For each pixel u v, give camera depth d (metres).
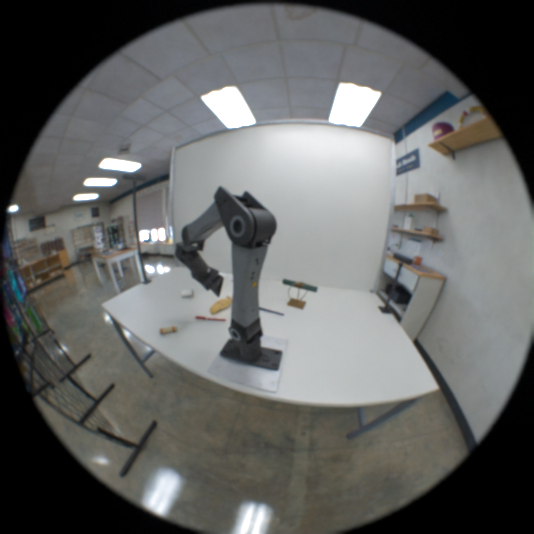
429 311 0.961
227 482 0.234
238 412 0.691
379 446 0.346
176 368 0.928
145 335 0.406
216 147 0.735
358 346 0.438
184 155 0.787
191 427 0.518
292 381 0.331
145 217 4.543
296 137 0.630
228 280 0.946
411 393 0.215
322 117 1.428
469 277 0.522
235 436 0.526
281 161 0.708
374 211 0.687
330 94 0.895
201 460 0.330
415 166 1.034
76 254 3.172
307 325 0.564
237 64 0.507
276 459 0.400
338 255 0.835
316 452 0.424
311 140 0.620
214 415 0.640
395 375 0.292
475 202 0.370
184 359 0.360
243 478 0.273
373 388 0.274
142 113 0.810
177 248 0.444
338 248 0.820
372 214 0.697
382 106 0.781
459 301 0.611
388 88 0.460
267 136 0.658
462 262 0.606
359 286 0.868
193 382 0.849
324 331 0.527
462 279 0.601
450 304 0.715
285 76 0.705
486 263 0.343
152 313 0.535
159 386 0.724
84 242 3.498
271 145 0.678
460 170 0.419
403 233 1.556
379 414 0.567
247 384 0.309
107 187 2.861
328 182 0.698
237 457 0.396
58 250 2.083
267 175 0.757
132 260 3.763
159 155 2.293
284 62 0.498
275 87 0.900
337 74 0.545
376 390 0.265
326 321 0.587
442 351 0.671
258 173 0.762
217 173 0.806
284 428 0.599
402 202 1.499
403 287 1.506
